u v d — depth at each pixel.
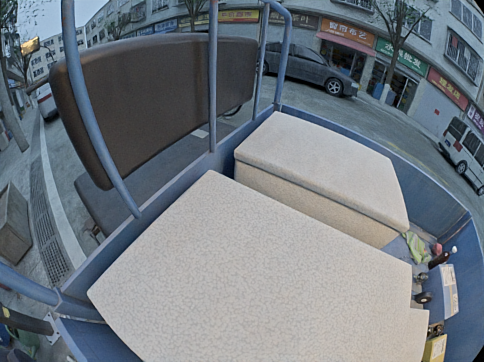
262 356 0.136
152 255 0.231
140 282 0.197
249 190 0.340
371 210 0.318
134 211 0.259
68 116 0.128
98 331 0.174
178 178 0.354
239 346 0.147
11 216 0.585
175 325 0.161
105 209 0.383
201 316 0.175
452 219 0.383
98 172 0.198
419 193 0.513
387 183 0.384
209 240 0.259
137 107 0.213
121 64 0.156
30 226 0.885
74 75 0.097
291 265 0.233
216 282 0.212
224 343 0.150
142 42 0.163
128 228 0.269
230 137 0.484
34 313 0.365
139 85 0.197
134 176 0.480
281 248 0.254
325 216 0.409
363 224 0.352
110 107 0.175
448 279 0.221
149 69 0.197
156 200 0.315
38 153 1.802
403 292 0.165
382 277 0.199
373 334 0.128
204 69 0.293
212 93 0.314
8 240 0.478
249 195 0.331
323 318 0.168
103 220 0.358
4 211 0.555
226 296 0.198
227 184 0.349
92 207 0.381
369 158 0.470
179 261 0.230
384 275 0.200
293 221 0.292
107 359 0.117
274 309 0.185
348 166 0.423
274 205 0.316
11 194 0.715
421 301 0.278
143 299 0.180
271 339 0.154
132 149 0.239
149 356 0.120
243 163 0.454
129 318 0.154
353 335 0.138
